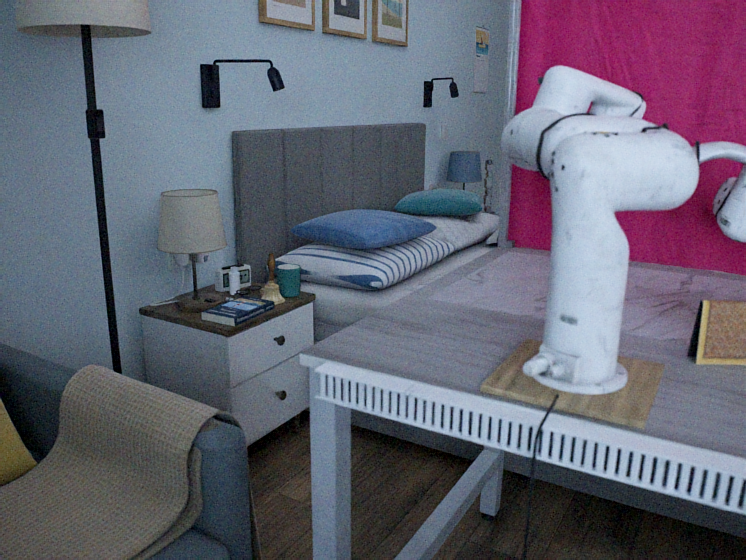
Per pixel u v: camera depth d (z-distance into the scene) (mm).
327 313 2224
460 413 791
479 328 1049
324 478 983
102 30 1621
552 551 1683
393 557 1661
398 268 2278
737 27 1301
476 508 1869
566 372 791
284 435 2280
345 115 2864
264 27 2329
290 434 2288
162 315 1951
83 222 1803
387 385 841
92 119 1514
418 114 3466
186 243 1882
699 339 896
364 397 862
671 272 1410
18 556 1013
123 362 1995
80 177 1774
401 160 3260
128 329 1994
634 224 1493
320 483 990
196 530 1168
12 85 1569
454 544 1712
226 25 2166
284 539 1728
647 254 1496
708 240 1423
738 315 887
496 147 4564
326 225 2370
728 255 1409
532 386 809
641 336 1016
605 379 804
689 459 663
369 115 3038
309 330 2184
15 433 1285
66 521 1105
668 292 1256
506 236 1651
